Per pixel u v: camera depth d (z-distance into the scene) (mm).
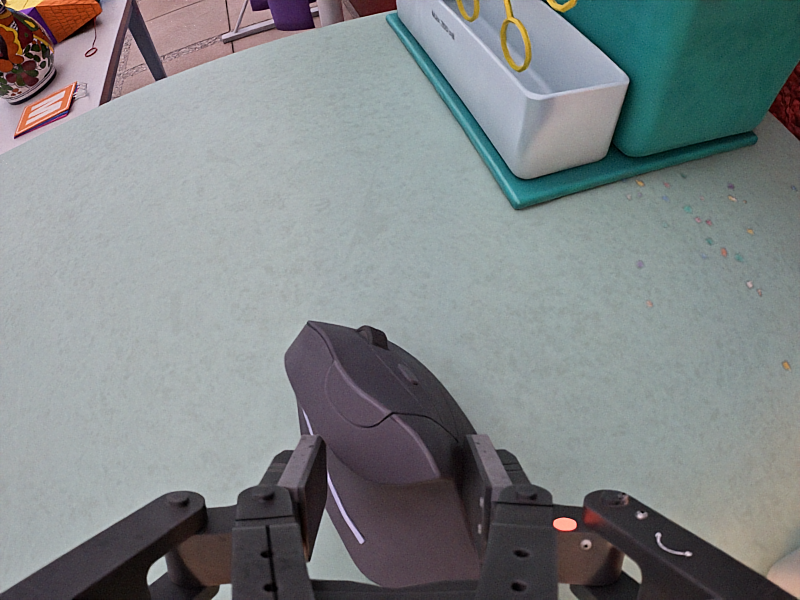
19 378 217
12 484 188
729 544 154
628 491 171
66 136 324
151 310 232
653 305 211
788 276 212
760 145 262
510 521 90
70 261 255
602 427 186
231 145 289
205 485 186
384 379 138
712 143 253
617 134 236
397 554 157
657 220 236
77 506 182
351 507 165
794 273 212
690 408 185
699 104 211
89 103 788
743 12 163
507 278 225
